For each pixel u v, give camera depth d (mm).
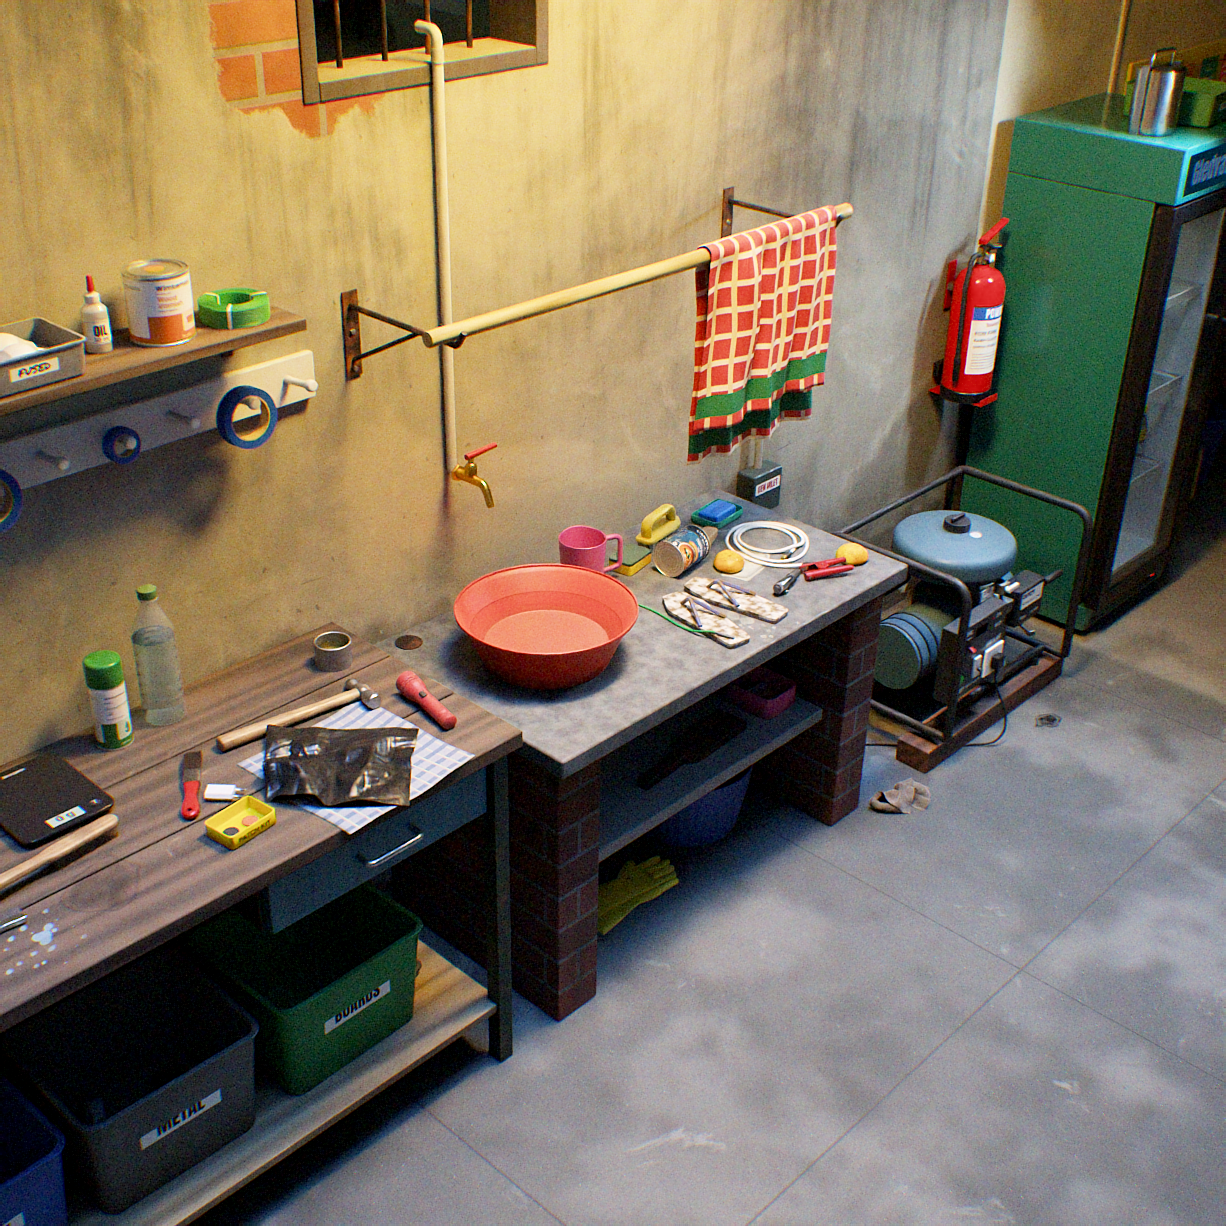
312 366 2946
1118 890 3801
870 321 4324
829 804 3975
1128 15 4762
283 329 2679
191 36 2547
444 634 3394
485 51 3033
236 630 3064
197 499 2884
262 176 2739
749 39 3541
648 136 3414
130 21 2462
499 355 3321
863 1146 3102
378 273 3004
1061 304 4494
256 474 2963
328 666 3056
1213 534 5505
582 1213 2951
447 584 3458
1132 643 4836
